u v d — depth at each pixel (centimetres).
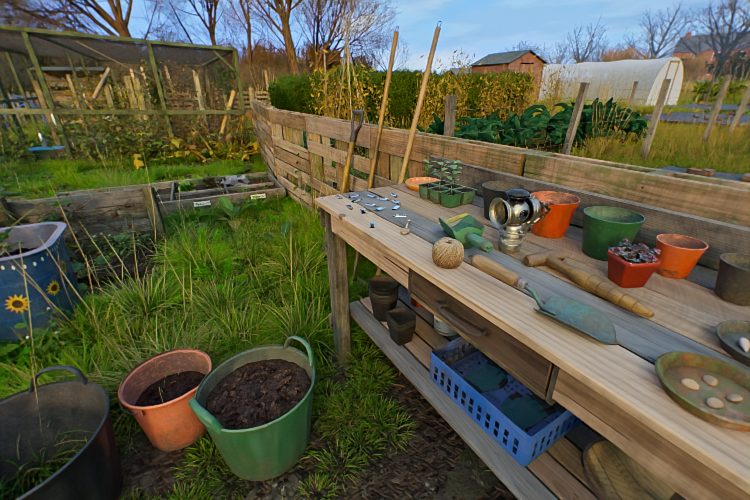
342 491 119.3
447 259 86.8
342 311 162.3
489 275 85.6
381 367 166.4
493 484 120.7
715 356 59.8
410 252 97.8
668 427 48.3
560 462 100.9
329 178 321.4
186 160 643.3
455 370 132.4
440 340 148.1
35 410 120.2
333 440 136.3
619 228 85.9
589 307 68.8
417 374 130.9
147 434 130.2
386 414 144.7
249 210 376.8
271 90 1156.7
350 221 121.6
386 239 106.0
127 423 141.1
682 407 51.0
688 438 46.7
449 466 126.5
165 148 641.2
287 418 112.6
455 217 122.1
